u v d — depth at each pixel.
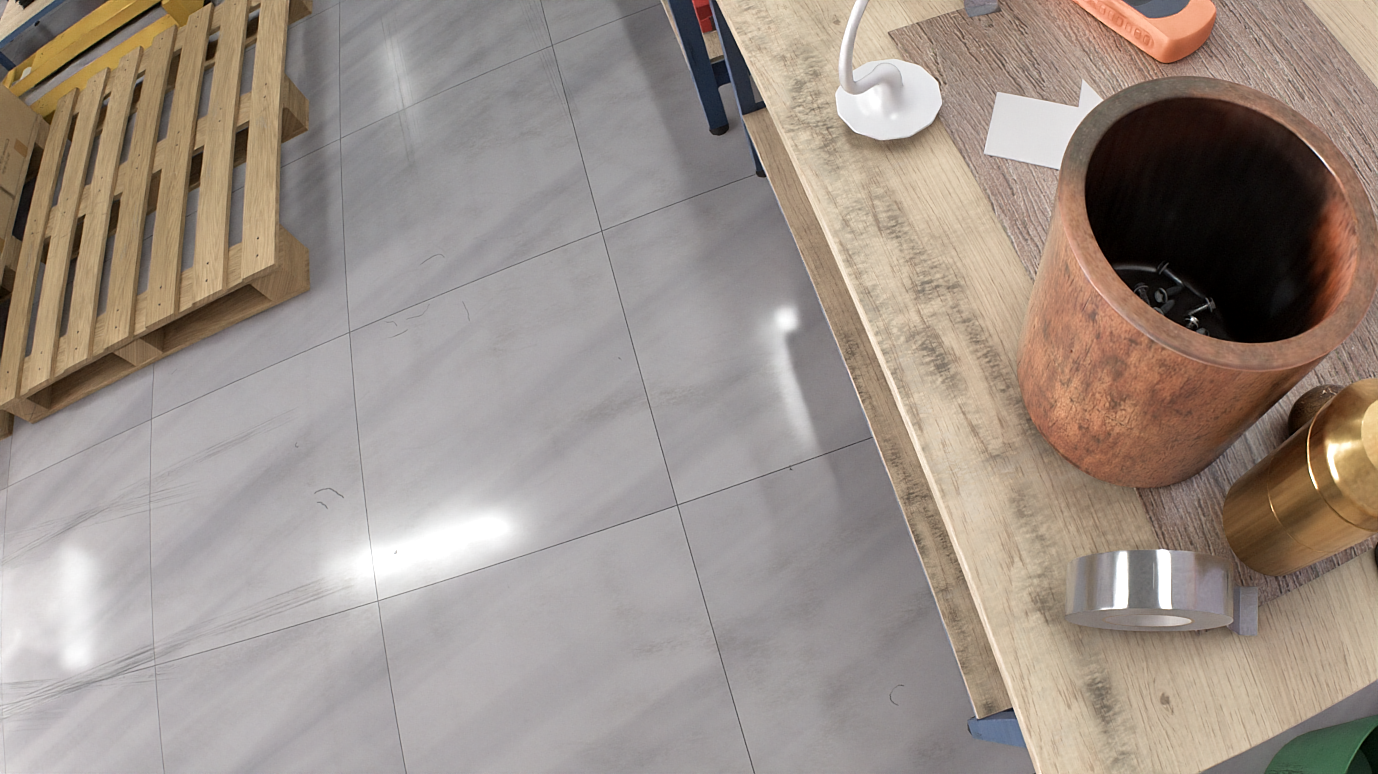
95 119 2.190
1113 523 0.511
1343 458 0.341
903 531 1.321
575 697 1.331
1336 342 0.333
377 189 1.903
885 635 1.262
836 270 1.312
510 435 1.554
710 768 1.238
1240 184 0.441
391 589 1.483
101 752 1.478
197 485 1.687
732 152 1.700
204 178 1.891
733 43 1.323
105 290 2.039
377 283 1.783
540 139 1.839
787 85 0.717
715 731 1.260
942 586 1.085
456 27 2.084
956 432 0.562
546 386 1.579
